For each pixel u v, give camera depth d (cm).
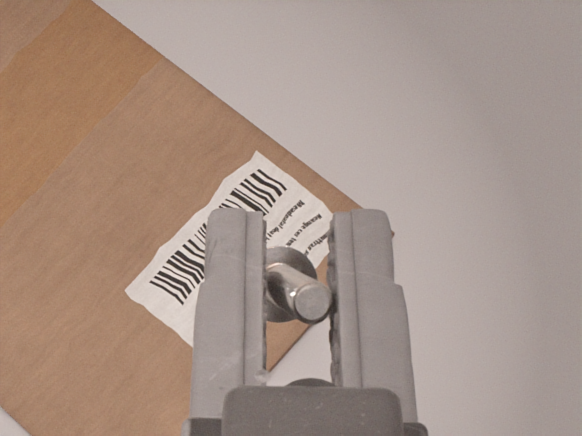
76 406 53.8
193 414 23.9
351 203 54.4
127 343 54.2
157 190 55.8
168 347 53.9
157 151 56.4
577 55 55.1
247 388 20.8
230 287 25.9
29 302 55.4
